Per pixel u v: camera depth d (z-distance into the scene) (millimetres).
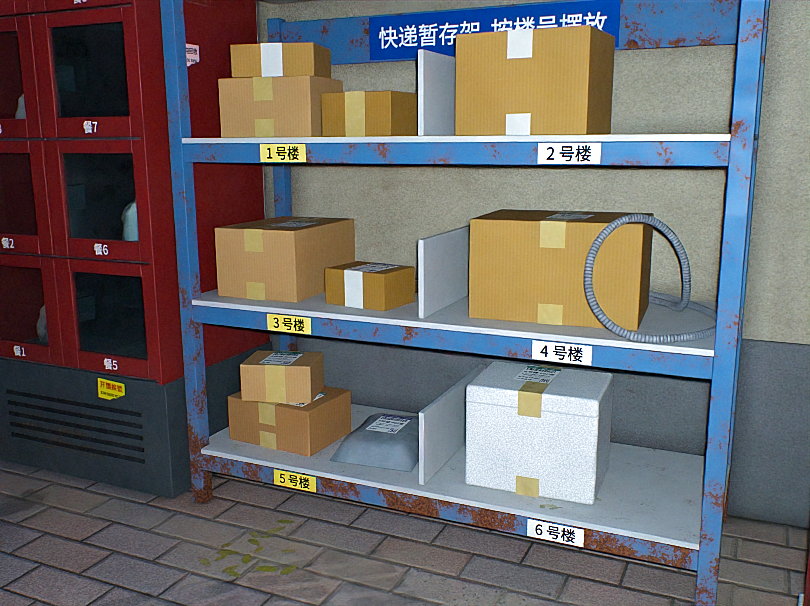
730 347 1328
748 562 1619
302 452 1822
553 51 1427
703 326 1510
